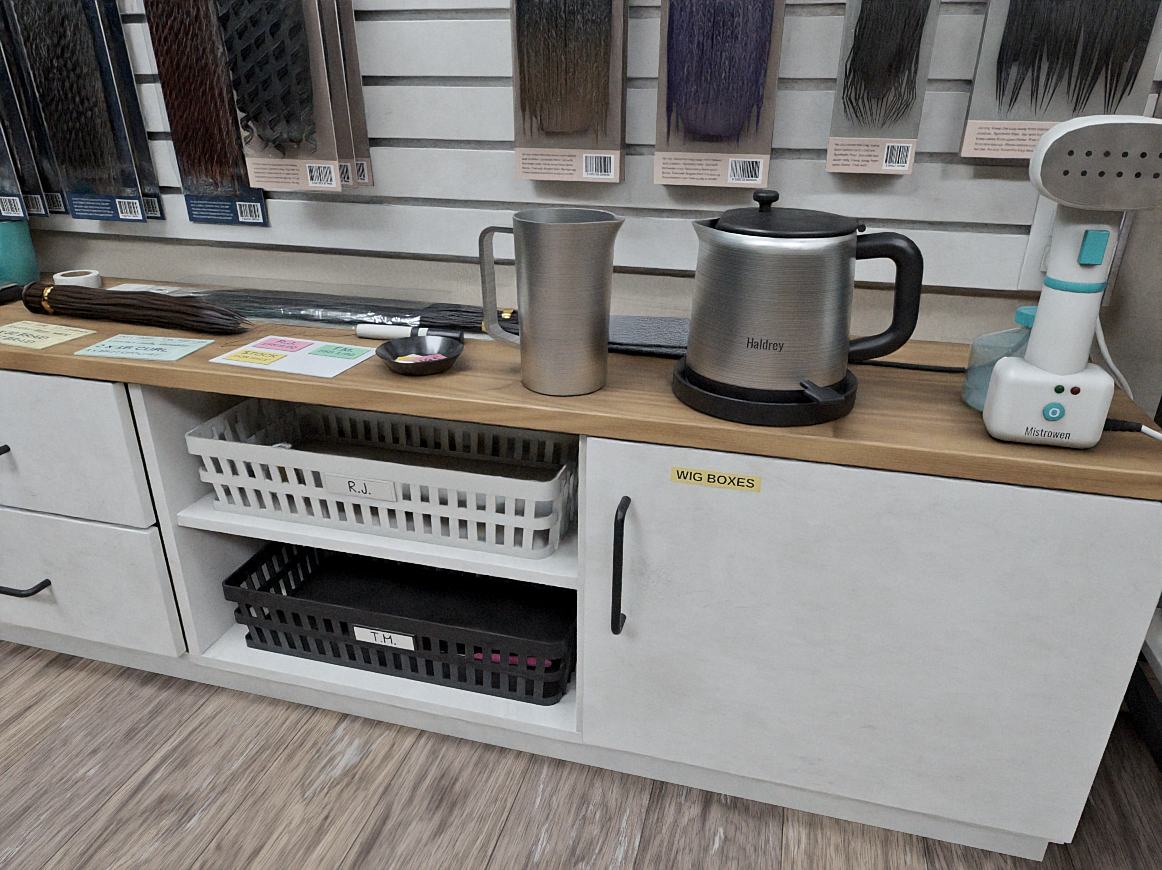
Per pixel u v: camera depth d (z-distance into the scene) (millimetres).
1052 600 726
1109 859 902
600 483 801
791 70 906
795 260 698
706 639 841
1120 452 696
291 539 975
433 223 1088
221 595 1114
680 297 1060
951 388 840
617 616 814
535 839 920
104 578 1049
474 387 832
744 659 838
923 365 888
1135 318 931
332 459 926
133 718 1090
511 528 906
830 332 731
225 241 1193
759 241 700
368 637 1022
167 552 1026
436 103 1024
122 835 921
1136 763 1030
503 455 1140
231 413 1052
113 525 1013
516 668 984
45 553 1060
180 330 1012
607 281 783
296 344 955
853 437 721
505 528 909
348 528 973
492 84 1005
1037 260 911
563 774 1007
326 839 918
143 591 1040
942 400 808
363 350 936
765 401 744
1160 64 818
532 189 1035
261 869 883
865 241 732
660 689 882
